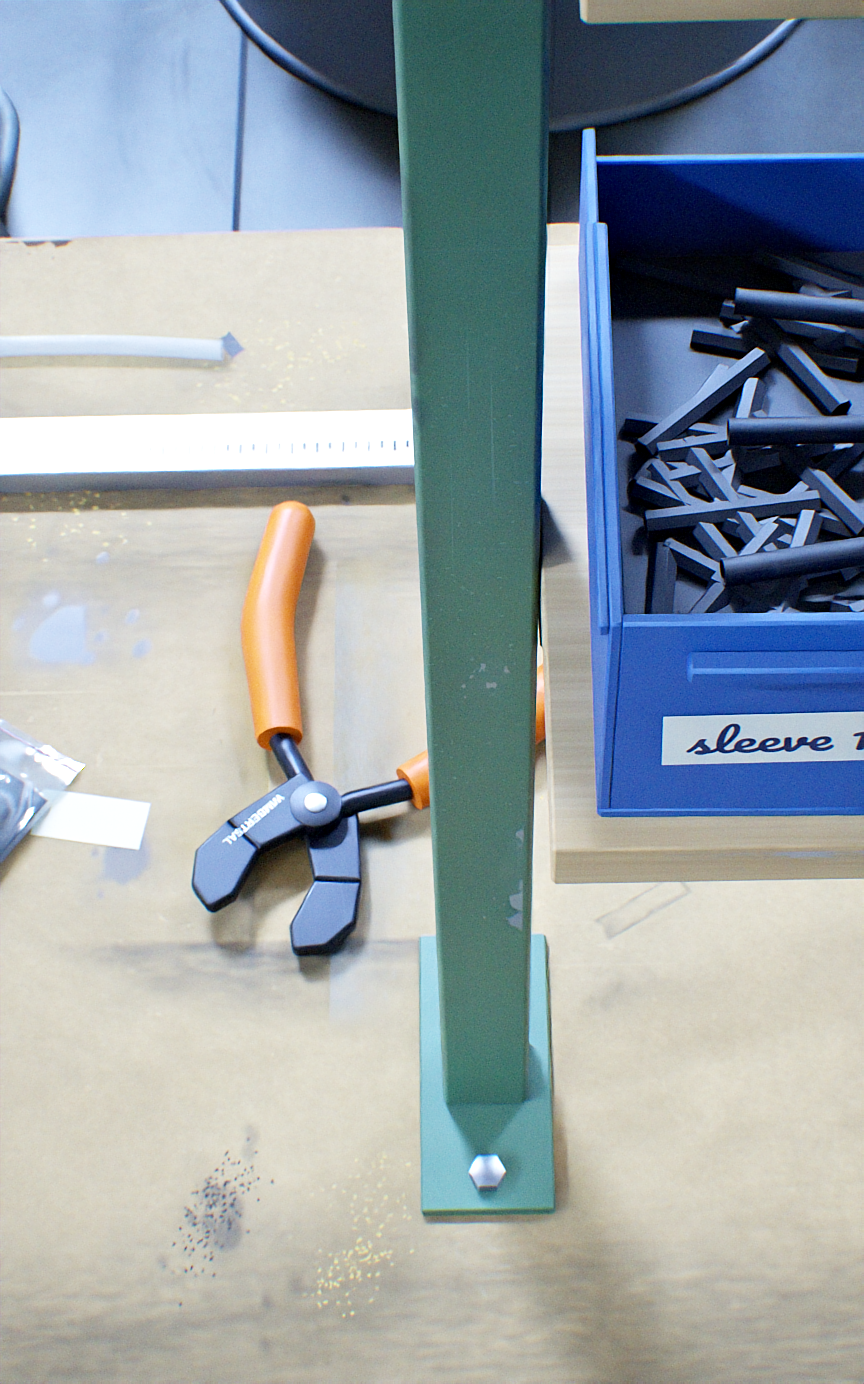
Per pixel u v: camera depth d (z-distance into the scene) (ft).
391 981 2.876
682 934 2.898
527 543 1.903
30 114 7.597
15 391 3.354
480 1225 2.718
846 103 7.531
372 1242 2.711
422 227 1.616
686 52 7.403
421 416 1.776
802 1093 2.790
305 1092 2.806
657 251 2.077
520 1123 2.766
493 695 2.079
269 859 2.965
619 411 1.974
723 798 1.792
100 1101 2.807
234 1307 2.677
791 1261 2.687
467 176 1.578
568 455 1.993
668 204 2.031
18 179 7.455
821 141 7.451
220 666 3.112
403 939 2.904
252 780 3.023
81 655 3.120
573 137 7.486
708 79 7.532
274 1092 2.807
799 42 7.674
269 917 2.924
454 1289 2.680
